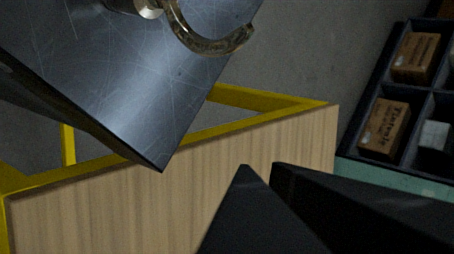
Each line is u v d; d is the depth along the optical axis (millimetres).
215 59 318
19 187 323
